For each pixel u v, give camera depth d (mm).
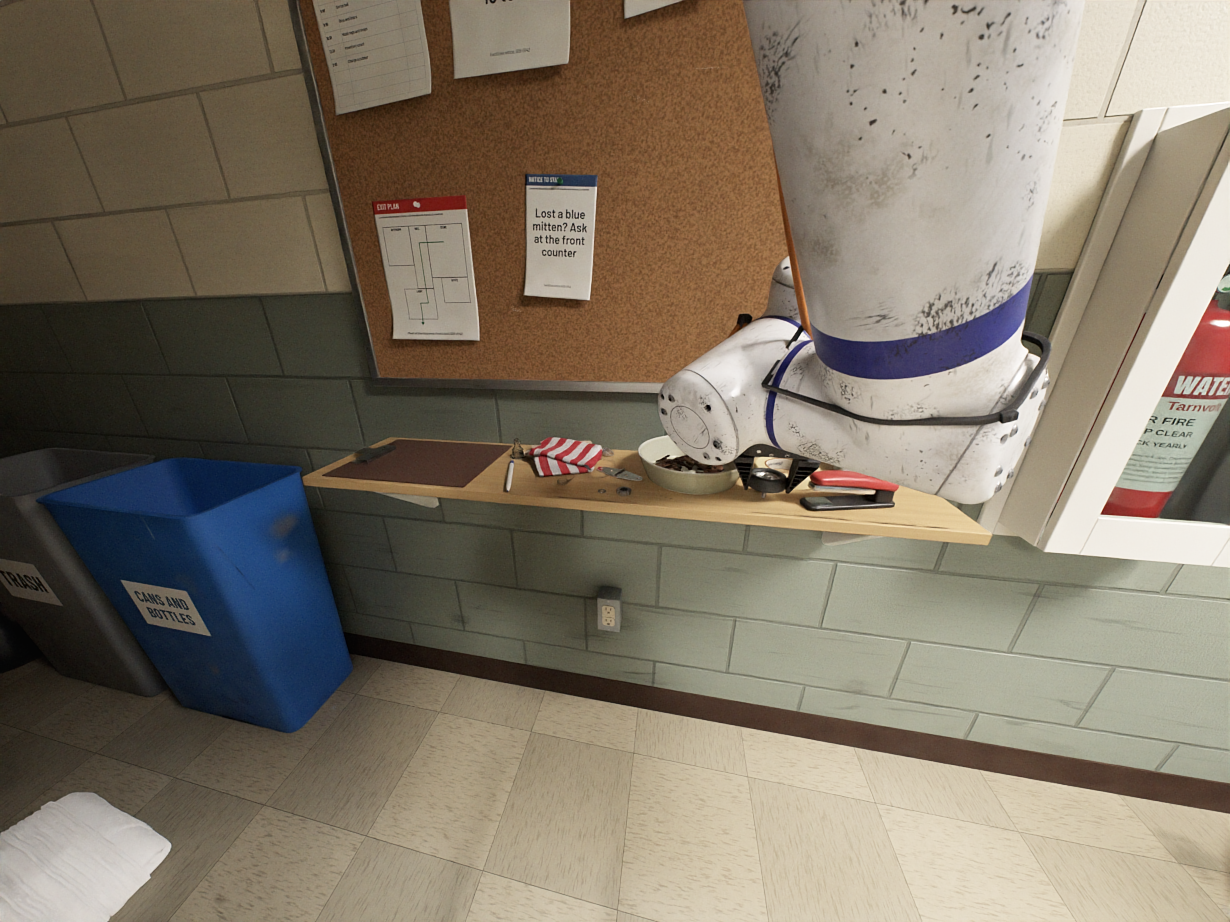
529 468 791
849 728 1039
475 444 930
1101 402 590
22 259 1048
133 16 765
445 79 686
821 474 600
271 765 1041
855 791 963
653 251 717
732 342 363
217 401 1087
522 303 801
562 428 898
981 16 112
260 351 995
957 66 120
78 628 1138
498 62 656
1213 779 879
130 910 785
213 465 1142
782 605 948
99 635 1127
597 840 884
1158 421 606
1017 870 820
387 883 821
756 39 148
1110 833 873
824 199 165
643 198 690
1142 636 797
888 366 204
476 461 825
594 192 701
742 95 611
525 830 903
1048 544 663
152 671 1215
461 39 659
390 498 1084
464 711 1177
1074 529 646
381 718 1160
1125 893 782
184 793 981
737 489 684
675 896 796
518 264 775
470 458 842
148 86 809
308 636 1130
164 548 883
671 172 667
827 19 124
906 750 1026
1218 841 853
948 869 825
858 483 591
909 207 150
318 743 1094
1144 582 758
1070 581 787
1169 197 517
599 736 1101
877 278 174
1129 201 564
